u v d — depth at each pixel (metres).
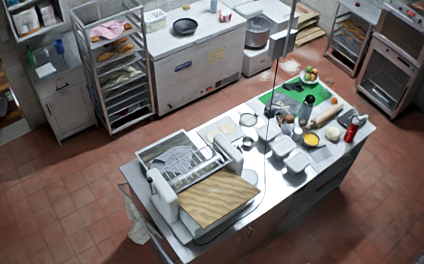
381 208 3.018
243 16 3.775
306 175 2.277
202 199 1.894
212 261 2.288
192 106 3.916
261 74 4.250
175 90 3.613
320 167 2.314
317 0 4.610
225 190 1.912
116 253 2.833
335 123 2.567
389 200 3.067
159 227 2.063
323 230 2.918
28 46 2.914
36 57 3.131
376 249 2.752
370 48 3.522
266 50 4.006
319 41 4.714
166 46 3.231
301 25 4.637
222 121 2.581
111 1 3.268
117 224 3.010
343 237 2.859
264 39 3.876
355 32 3.941
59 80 3.022
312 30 4.772
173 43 3.259
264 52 4.006
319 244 2.834
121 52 3.024
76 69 3.034
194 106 3.915
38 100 3.526
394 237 2.807
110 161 3.451
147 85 3.634
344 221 2.961
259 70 4.193
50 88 3.021
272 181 2.256
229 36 3.529
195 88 3.777
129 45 3.032
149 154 2.308
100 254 2.824
